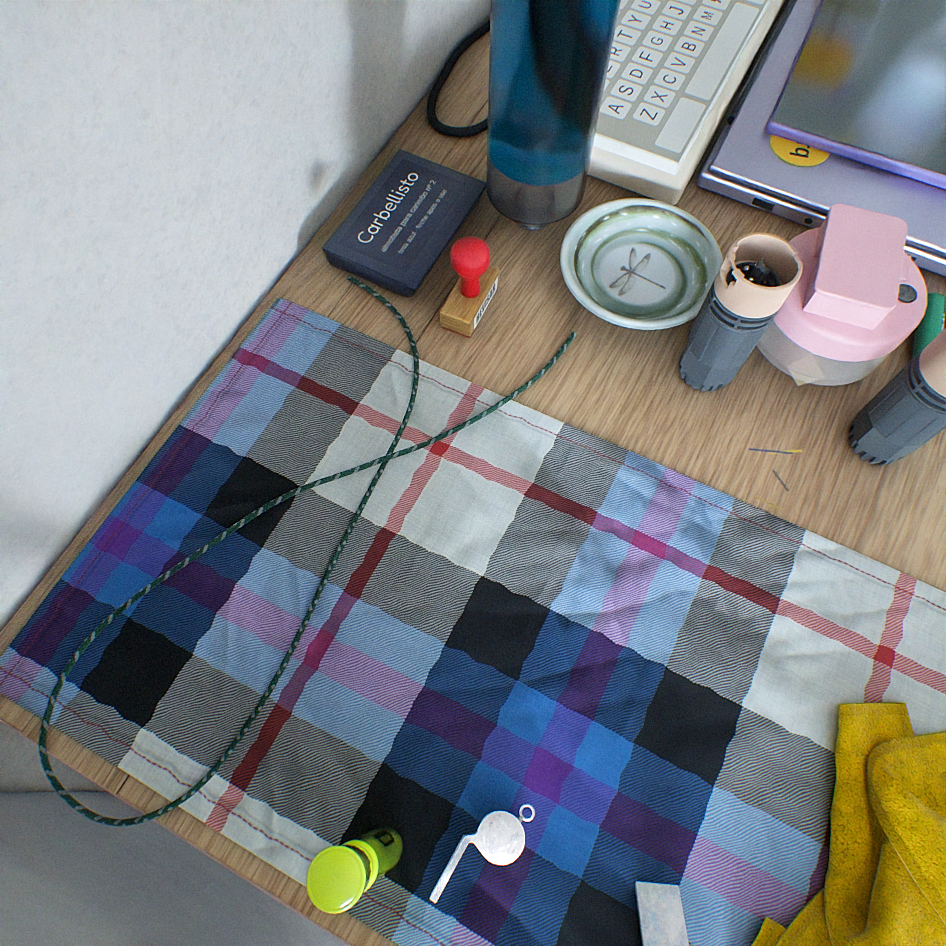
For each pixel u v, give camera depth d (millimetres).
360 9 407
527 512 380
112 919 333
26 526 346
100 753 331
